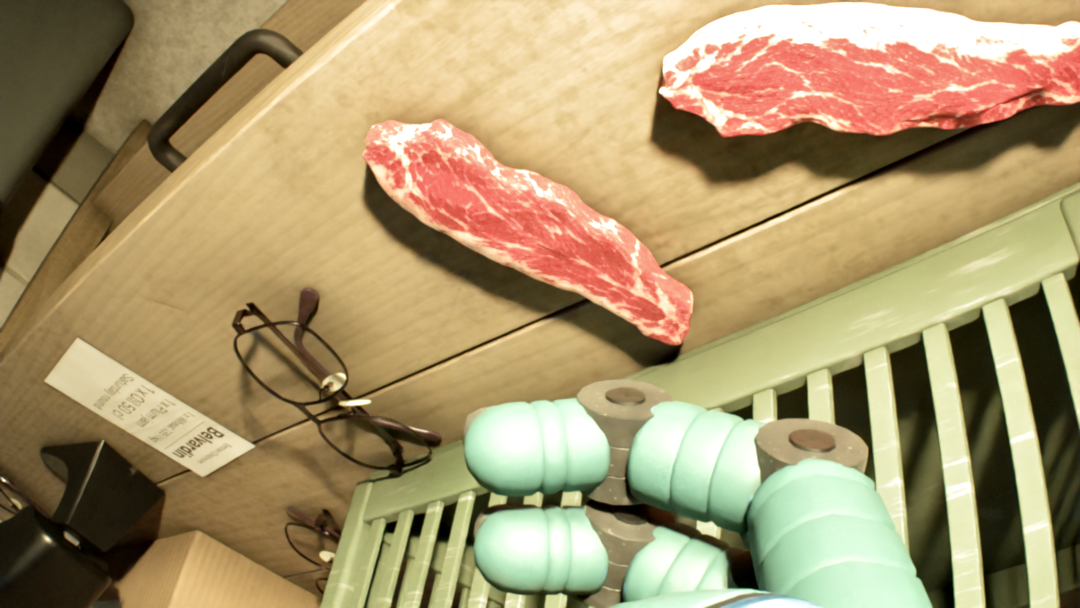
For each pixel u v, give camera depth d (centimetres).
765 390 30.5
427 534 40.2
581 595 12.9
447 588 36.7
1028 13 21.1
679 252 31.1
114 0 124.2
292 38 101.7
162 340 41.6
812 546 8.9
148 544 64.7
